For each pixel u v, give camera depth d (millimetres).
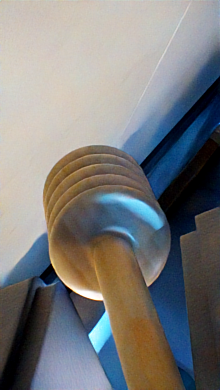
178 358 915
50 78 294
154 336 107
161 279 932
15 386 64
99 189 136
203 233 74
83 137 413
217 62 694
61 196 143
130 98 455
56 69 293
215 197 1024
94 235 137
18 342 70
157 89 515
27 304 77
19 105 283
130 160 159
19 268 503
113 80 387
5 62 242
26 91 279
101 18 300
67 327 79
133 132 544
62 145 383
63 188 147
